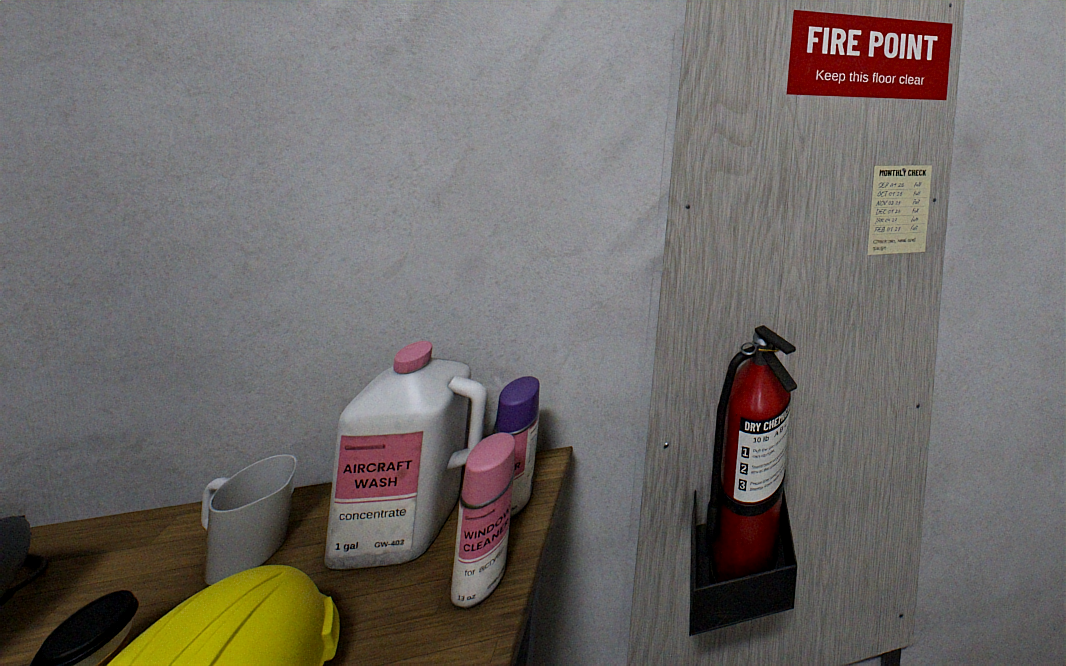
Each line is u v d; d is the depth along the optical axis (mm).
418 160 838
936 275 1069
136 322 738
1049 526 1212
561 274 902
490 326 870
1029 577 1196
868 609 1028
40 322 709
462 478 802
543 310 894
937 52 1066
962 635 1145
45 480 713
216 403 765
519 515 753
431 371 727
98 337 727
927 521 1116
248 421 776
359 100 815
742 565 806
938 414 1122
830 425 1003
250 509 647
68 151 717
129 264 736
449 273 851
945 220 1074
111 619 526
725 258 941
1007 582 1178
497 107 870
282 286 789
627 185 933
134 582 633
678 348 918
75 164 719
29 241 706
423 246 840
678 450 919
